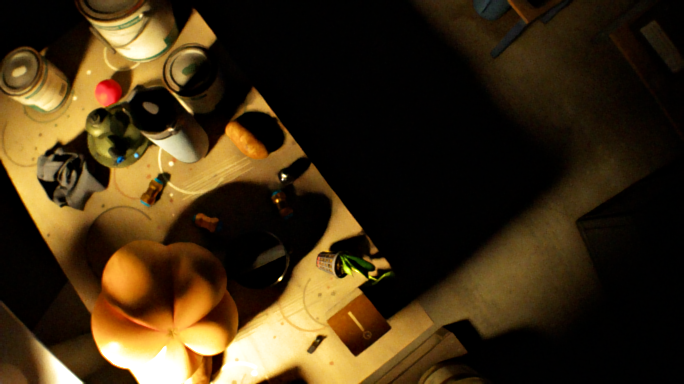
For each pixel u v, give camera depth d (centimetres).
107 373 146.8
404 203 165.7
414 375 146.2
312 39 170.9
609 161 176.1
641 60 170.0
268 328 85.0
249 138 83.7
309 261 87.3
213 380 82.6
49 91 79.9
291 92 167.4
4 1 161.9
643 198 148.3
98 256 83.6
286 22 170.9
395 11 175.7
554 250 168.7
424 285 162.5
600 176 174.7
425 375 143.4
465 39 176.9
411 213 165.5
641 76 169.5
